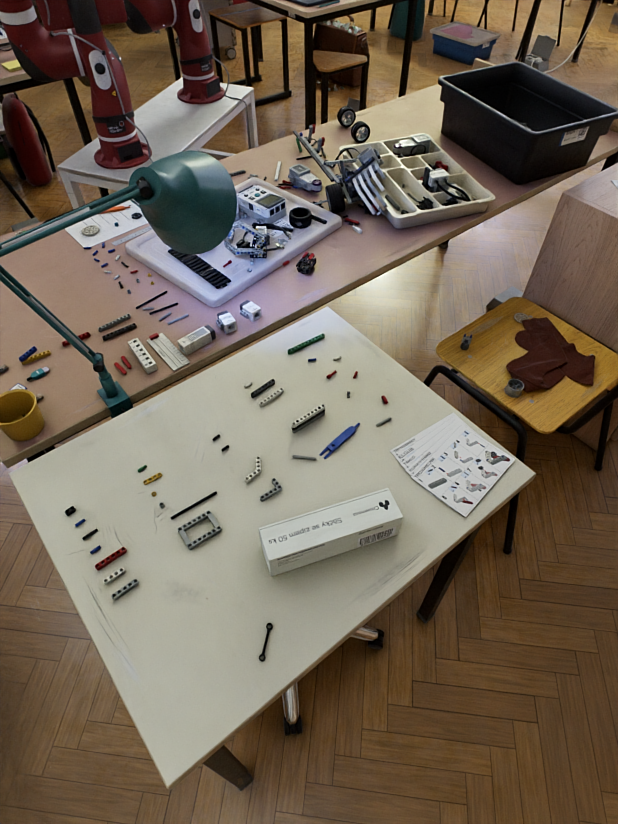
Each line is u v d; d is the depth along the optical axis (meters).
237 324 1.091
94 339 1.064
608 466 1.726
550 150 1.395
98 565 0.762
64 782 1.195
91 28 1.634
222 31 3.928
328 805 1.168
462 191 1.328
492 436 1.803
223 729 0.635
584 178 2.911
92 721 1.270
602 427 1.600
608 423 1.582
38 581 1.487
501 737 1.248
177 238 0.800
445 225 1.322
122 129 1.846
